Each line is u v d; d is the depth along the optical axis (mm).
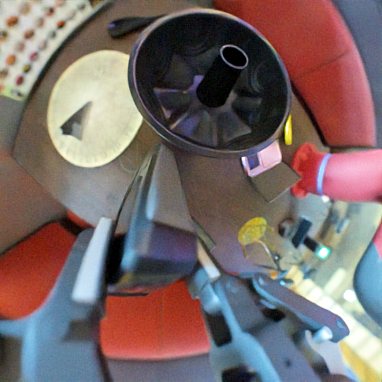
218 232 268
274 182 241
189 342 178
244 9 267
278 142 274
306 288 868
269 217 320
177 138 117
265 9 234
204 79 146
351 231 869
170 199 50
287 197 334
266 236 335
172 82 180
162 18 77
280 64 146
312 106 571
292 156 312
